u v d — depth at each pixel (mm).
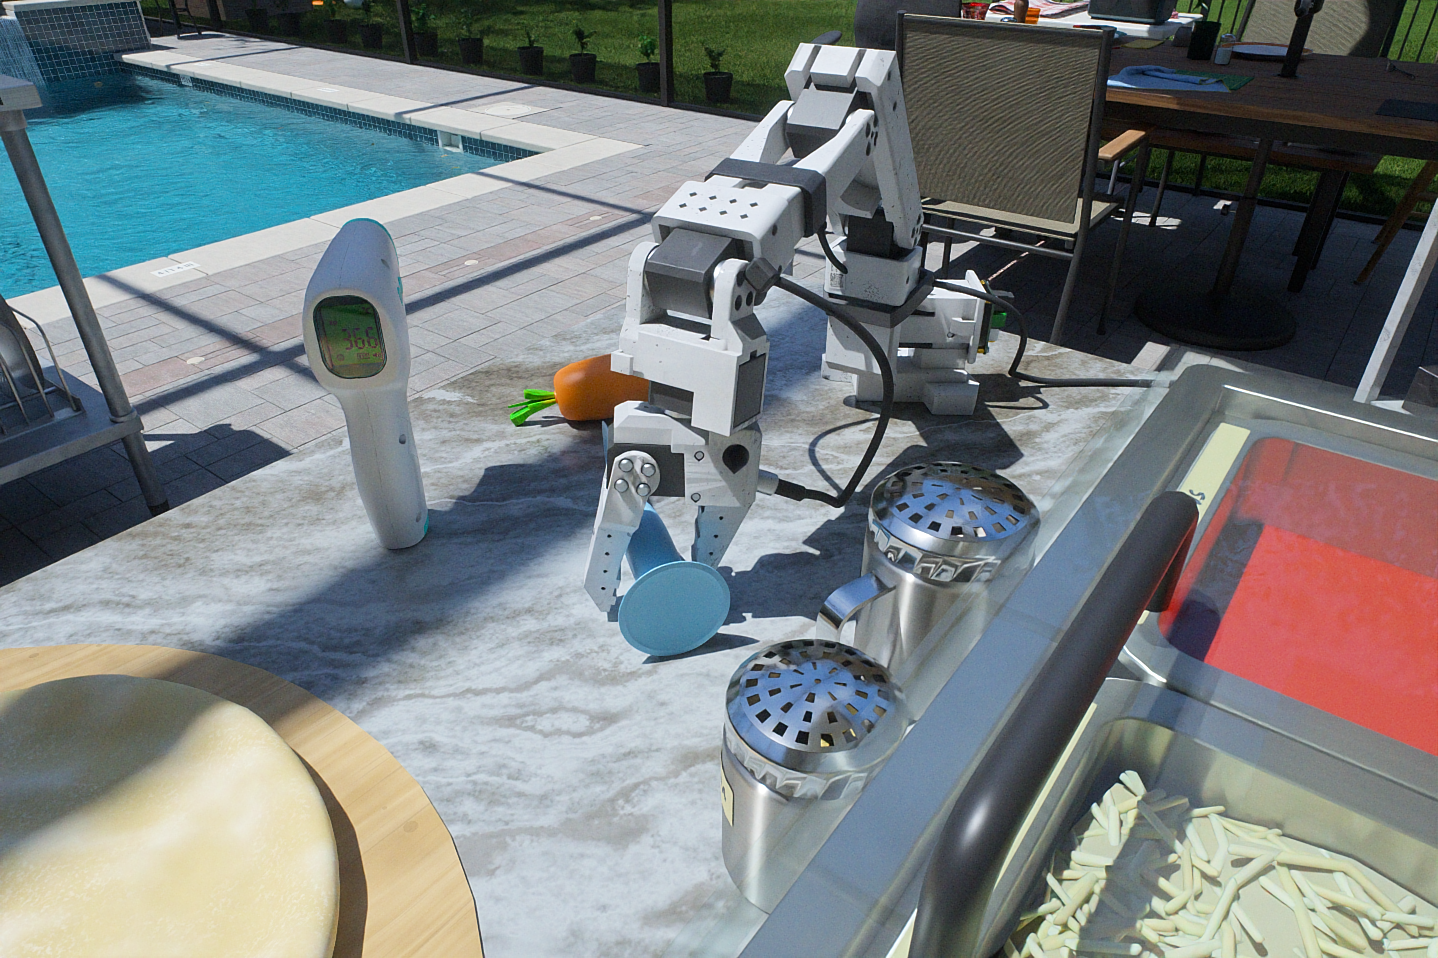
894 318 583
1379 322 3040
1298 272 3217
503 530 523
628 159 4743
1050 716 155
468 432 615
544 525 527
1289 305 3159
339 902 328
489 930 326
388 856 346
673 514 537
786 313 782
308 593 477
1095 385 673
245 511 538
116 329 2969
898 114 487
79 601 472
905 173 521
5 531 2062
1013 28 2180
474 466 580
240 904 318
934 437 611
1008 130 2335
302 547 510
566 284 3304
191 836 337
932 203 2695
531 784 378
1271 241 3709
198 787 355
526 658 438
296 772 352
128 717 382
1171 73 2639
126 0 7386
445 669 432
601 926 327
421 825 359
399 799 369
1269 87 2508
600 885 340
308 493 554
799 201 418
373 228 479
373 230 477
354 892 332
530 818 364
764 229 388
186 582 484
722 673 430
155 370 2727
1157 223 3896
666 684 424
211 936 307
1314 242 3150
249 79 6534
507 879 342
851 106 461
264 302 3160
